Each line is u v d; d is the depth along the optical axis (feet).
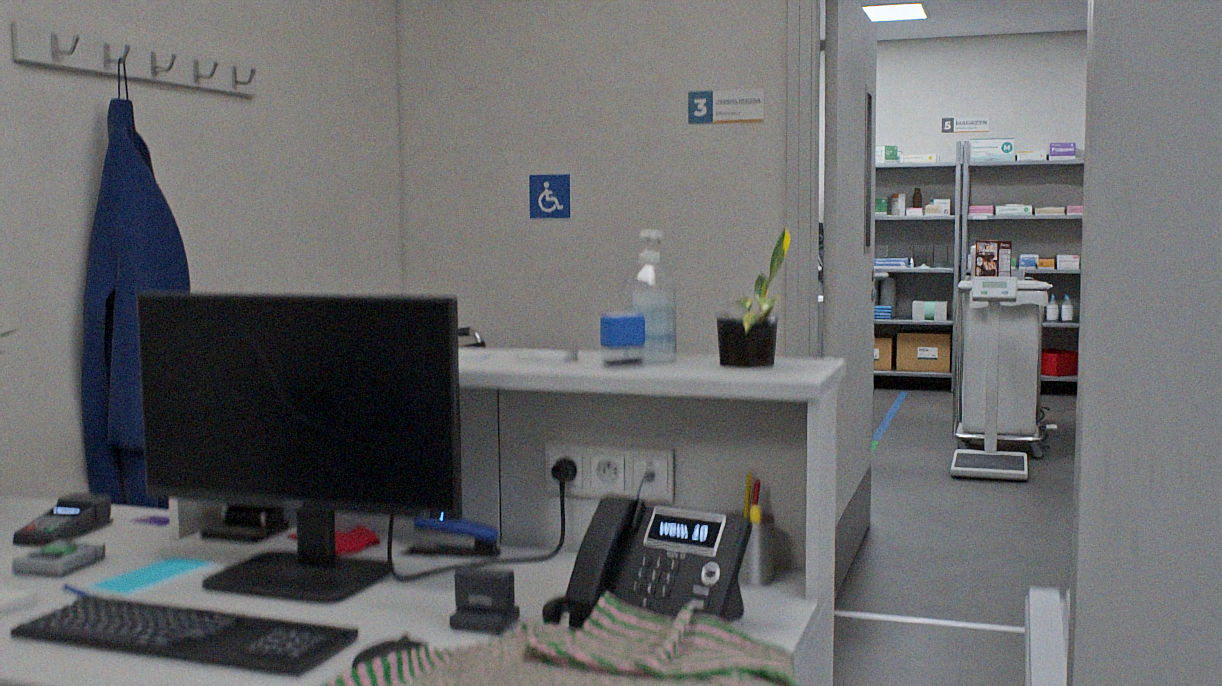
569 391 6.263
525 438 6.372
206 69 10.027
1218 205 1.125
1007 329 20.494
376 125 12.860
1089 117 1.210
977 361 20.707
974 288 19.913
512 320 13.134
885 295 29.374
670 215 12.437
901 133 29.418
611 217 12.647
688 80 12.231
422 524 6.270
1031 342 20.390
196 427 5.915
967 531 15.828
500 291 13.145
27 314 8.326
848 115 13.079
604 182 12.632
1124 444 1.174
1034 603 4.875
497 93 12.920
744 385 5.436
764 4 11.904
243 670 4.666
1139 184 1.147
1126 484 1.177
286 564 5.956
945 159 29.146
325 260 11.973
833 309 12.473
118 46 9.025
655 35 12.294
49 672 4.647
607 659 4.592
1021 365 20.481
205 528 6.641
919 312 28.452
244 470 5.849
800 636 5.015
